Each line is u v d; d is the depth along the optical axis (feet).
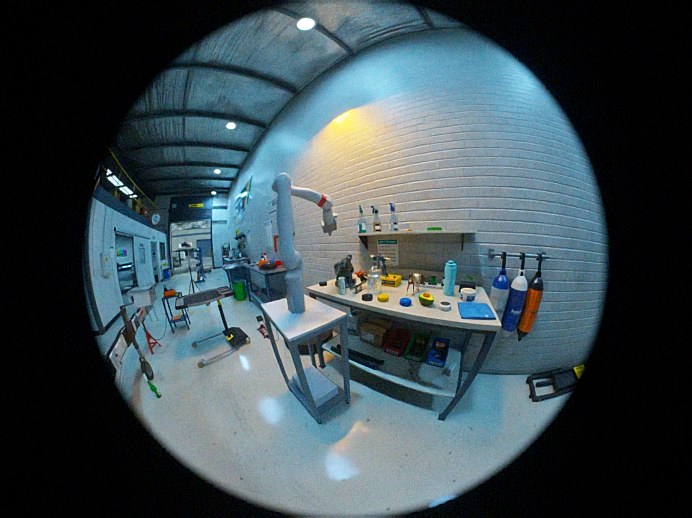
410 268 4.022
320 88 5.256
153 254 13.082
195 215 20.810
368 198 4.610
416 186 3.578
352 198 5.006
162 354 2.015
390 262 4.400
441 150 2.869
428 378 2.378
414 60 1.832
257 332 5.931
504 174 1.886
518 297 1.739
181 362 2.368
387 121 3.614
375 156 4.190
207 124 6.250
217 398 1.871
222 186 22.423
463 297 2.216
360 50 2.789
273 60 2.760
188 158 9.401
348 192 5.081
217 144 10.154
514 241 2.042
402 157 3.645
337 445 1.425
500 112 1.140
